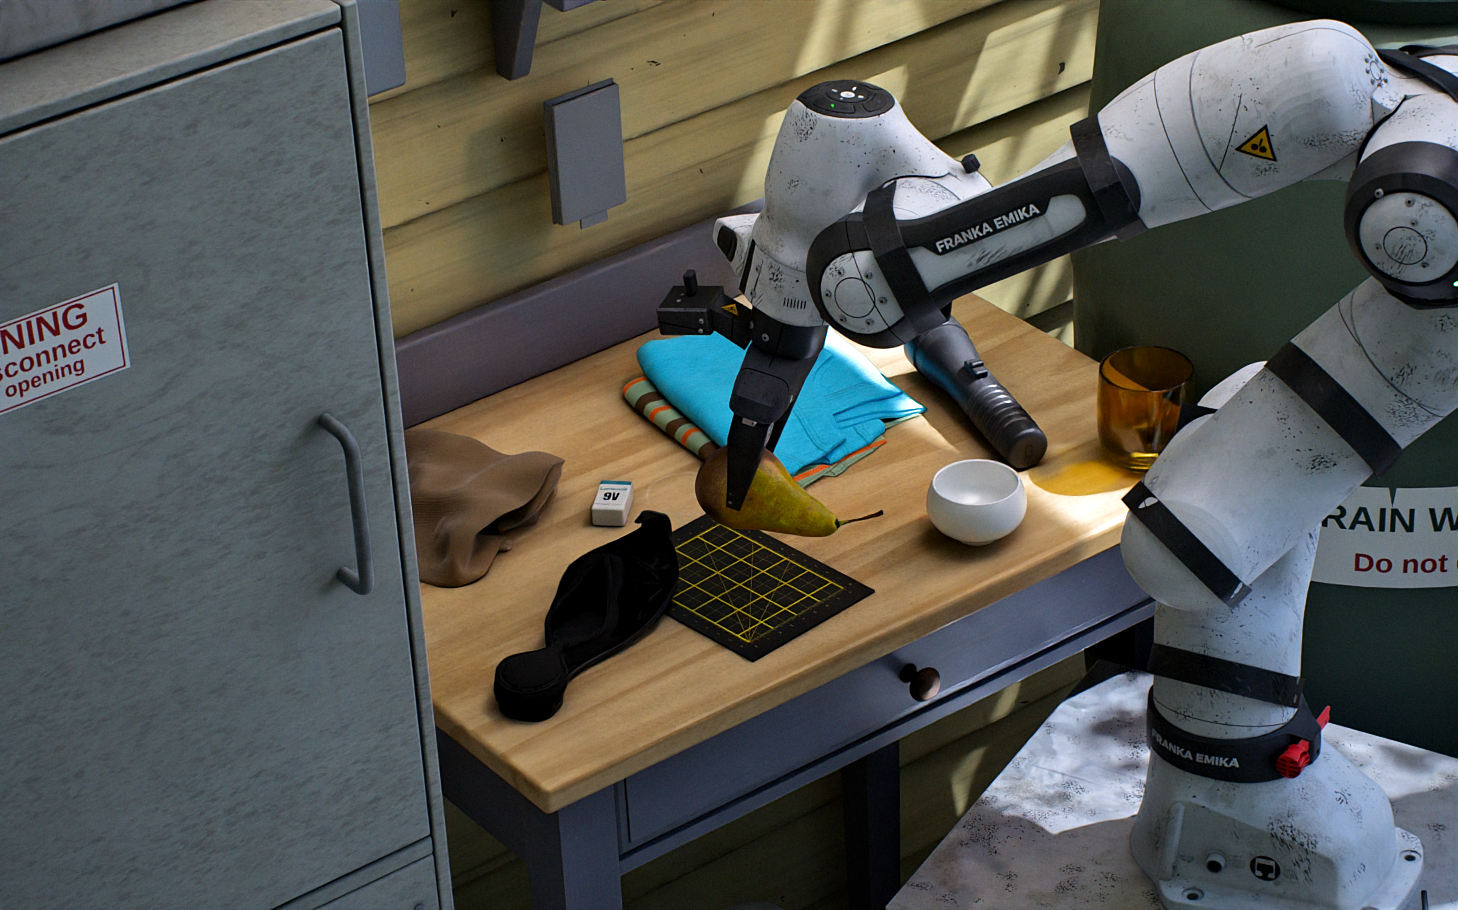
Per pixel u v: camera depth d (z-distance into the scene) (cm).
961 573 293.6
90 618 238.4
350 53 233.5
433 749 261.5
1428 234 245.1
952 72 343.9
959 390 311.9
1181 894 286.3
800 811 371.3
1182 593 267.0
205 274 233.2
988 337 325.6
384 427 246.9
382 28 291.9
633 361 325.0
